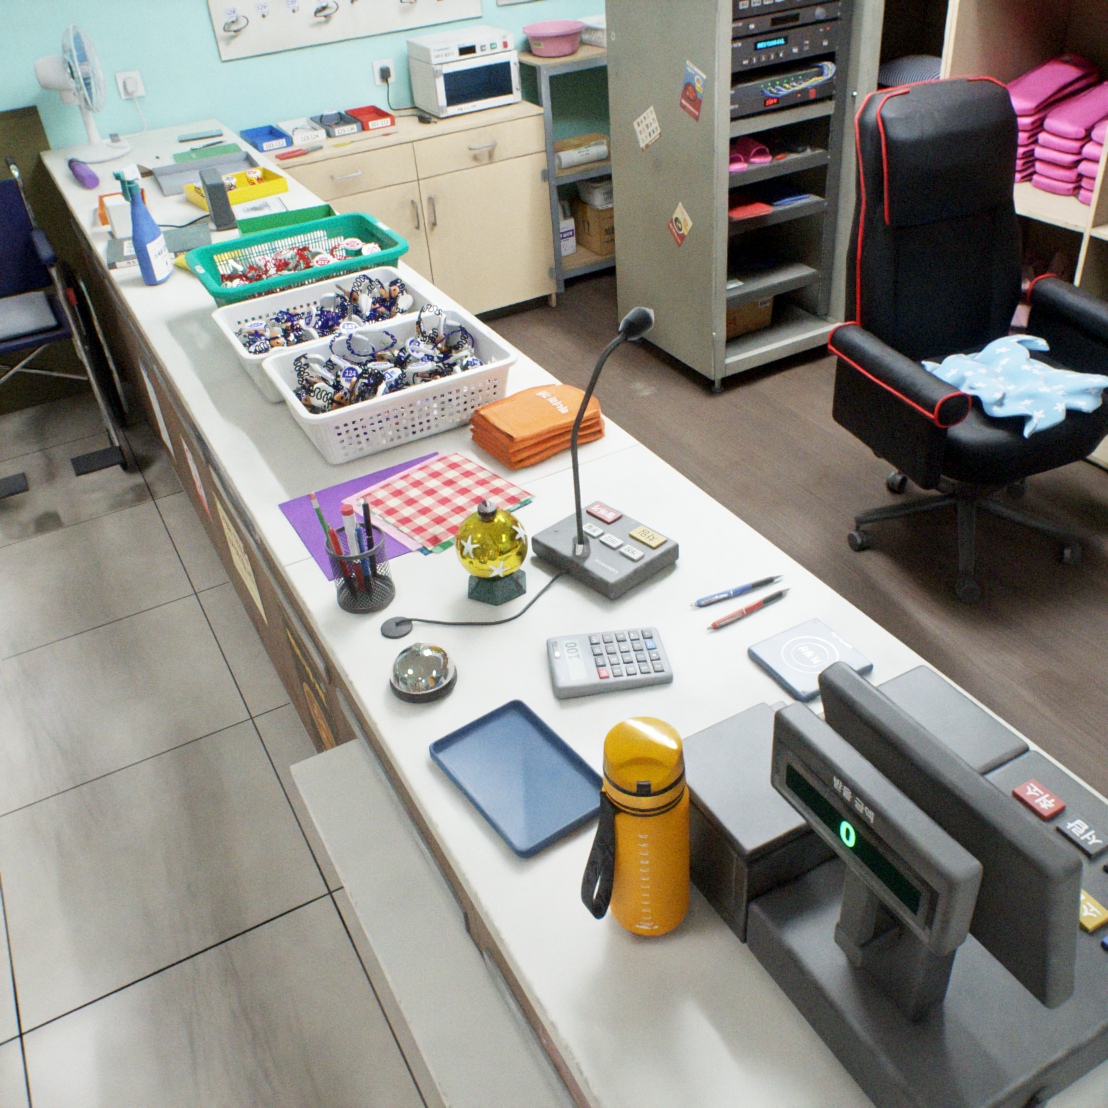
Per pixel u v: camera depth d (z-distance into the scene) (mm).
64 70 3445
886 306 2736
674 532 1579
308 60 4022
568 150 4443
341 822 1544
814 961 915
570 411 1792
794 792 790
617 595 1450
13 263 3569
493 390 1874
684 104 3344
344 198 3893
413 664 1312
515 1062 1233
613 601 1457
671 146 3485
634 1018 966
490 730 1269
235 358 2202
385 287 2206
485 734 1265
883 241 2676
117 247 2782
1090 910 927
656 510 1629
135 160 3557
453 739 1258
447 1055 1247
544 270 4430
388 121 4020
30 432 3980
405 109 4229
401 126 4021
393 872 1465
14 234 3529
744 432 3581
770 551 1522
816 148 3666
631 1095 909
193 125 3899
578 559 1484
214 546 3058
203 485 2699
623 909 1012
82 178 3294
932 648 2651
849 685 808
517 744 1248
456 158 4018
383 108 4238
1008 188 2695
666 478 1701
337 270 2219
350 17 4004
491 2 4236
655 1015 966
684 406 3759
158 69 3803
